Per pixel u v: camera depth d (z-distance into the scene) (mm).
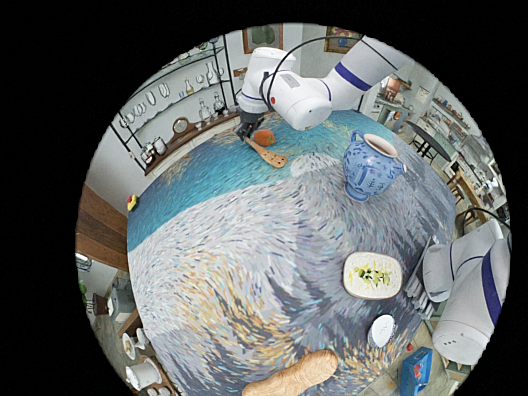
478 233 126
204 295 332
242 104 242
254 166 482
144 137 498
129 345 302
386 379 802
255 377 261
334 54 411
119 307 314
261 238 390
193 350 270
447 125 1220
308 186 452
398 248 391
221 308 324
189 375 231
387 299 339
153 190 465
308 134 574
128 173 582
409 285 335
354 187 370
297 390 227
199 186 454
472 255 128
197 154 534
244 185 450
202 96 607
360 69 102
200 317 310
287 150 518
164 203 432
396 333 301
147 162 569
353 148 296
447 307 141
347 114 742
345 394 237
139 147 522
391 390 724
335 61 485
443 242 408
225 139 567
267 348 295
